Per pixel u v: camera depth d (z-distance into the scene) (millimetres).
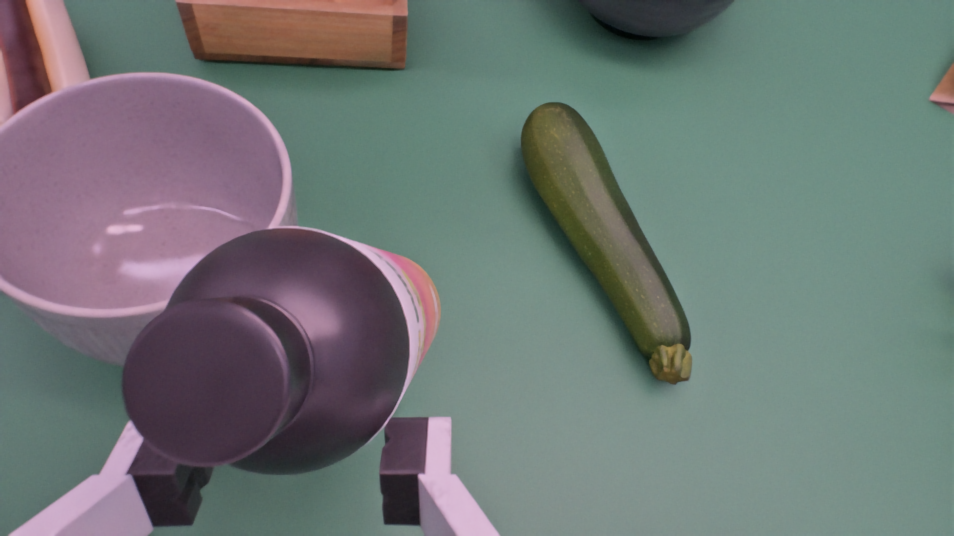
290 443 125
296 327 113
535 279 428
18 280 319
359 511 344
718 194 485
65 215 366
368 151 464
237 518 335
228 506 337
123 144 372
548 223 452
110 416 352
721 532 362
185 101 357
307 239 136
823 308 446
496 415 379
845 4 623
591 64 538
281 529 335
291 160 451
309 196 438
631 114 515
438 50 524
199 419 100
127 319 280
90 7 498
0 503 325
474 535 123
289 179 322
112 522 134
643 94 528
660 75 542
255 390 101
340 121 474
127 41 486
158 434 100
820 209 491
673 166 494
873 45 597
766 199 489
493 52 531
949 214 504
